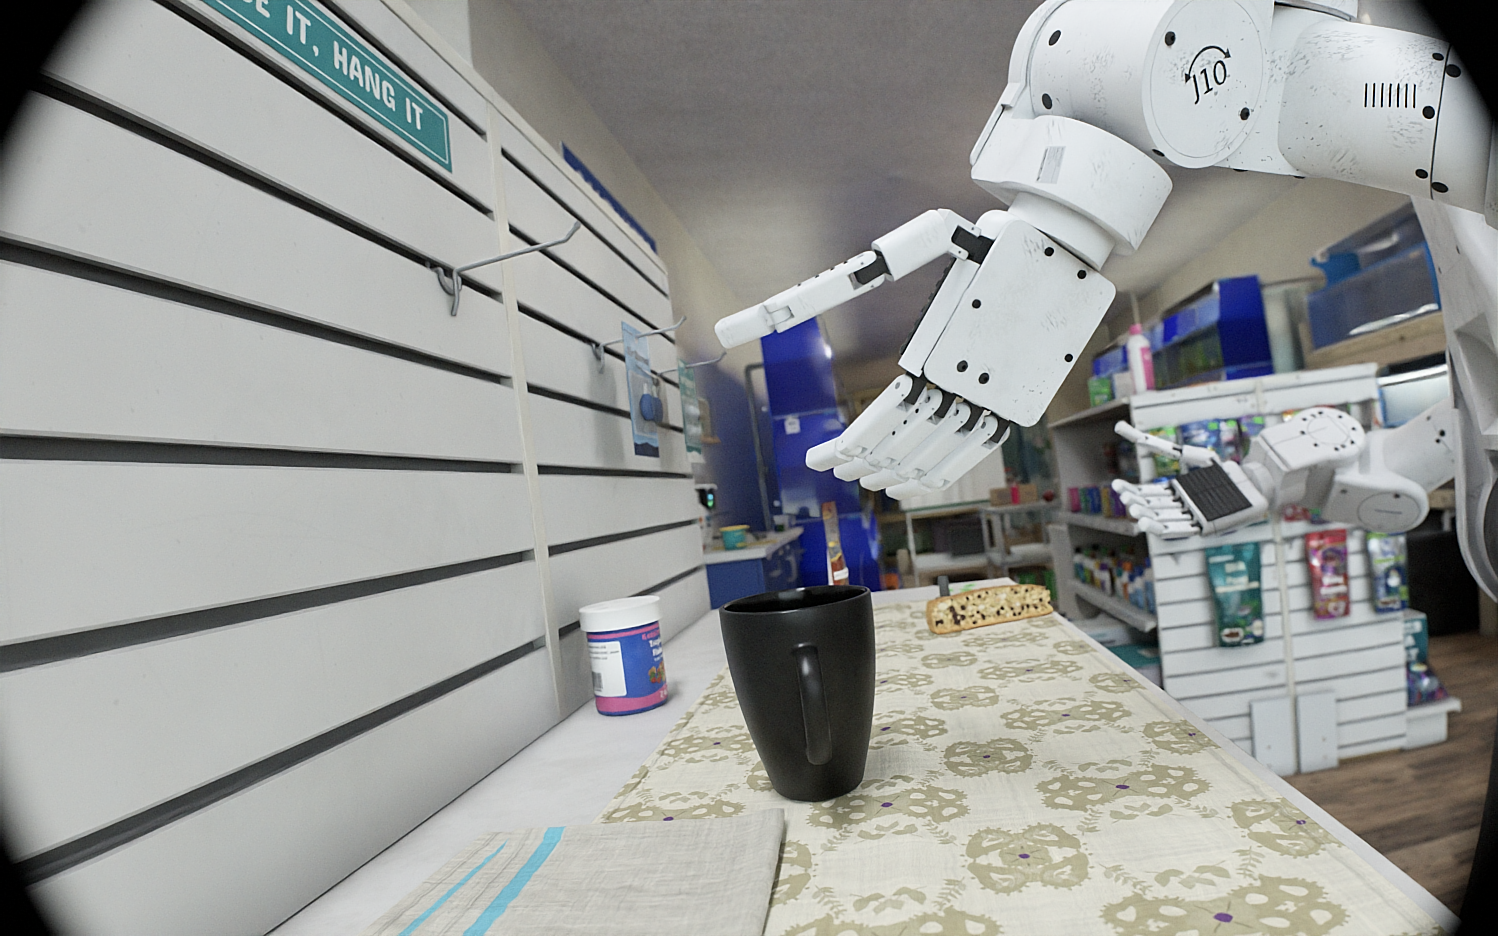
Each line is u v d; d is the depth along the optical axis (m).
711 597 2.619
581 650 0.690
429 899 0.326
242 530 0.329
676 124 3.065
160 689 0.273
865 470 0.397
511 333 0.633
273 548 0.347
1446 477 0.678
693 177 3.603
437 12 1.889
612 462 0.840
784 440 3.965
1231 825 0.293
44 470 0.235
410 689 0.438
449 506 0.508
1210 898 0.245
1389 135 0.266
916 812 0.359
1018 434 9.311
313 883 0.335
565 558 0.683
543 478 0.660
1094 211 0.298
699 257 4.592
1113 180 0.294
